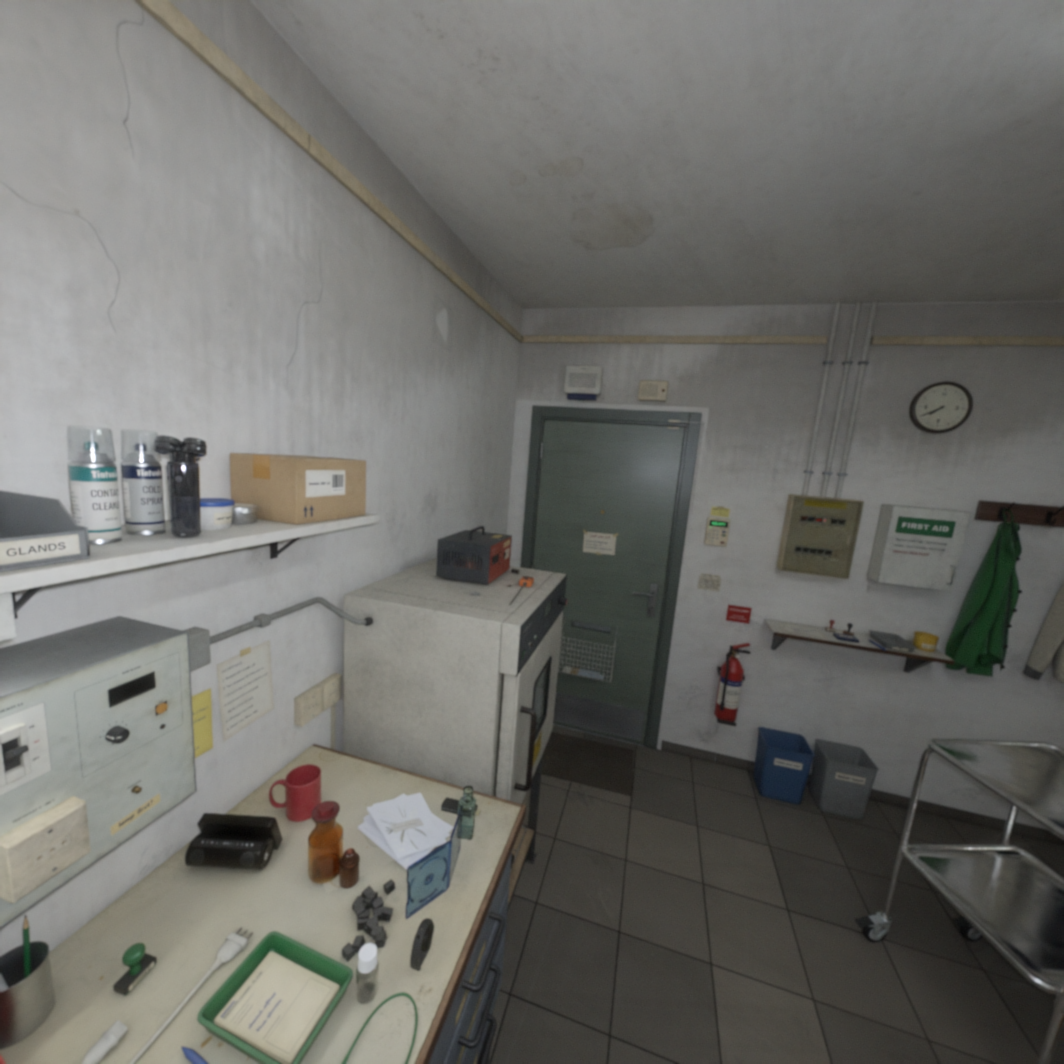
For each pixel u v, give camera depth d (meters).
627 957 1.666
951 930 1.863
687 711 2.827
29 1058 0.655
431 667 1.335
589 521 2.836
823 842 2.265
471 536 1.637
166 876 0.937
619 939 1.728
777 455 2.490
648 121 1.191
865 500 2.402
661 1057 1.392
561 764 2.687
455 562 1.600
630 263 2.036
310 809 1.103
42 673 0.626
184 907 0.879
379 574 1.639
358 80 1.130
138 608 0.871
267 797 1.163
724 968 1.656
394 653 1.365
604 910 1.835
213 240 0.926
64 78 0.683
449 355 1.951
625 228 1.738
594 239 1.842
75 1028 0.691
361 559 1.526
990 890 1.545
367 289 1.394
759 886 1.996
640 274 2.144
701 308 2.496
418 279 1.655
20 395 0.678
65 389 0.728
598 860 2.064
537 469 2.881
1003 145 1.180
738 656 2.596
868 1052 1.442
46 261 0.688
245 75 0.933
